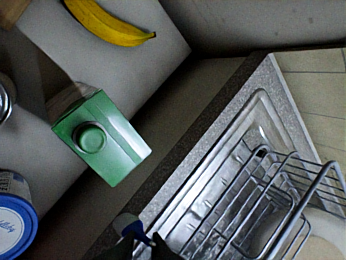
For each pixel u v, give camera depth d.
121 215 0.200
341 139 0.405
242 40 0.387
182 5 0.416
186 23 0.453
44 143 0.370
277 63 0.361
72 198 0.433
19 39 0.323
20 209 0.272
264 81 0.363
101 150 0.226
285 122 0.418
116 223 0.183
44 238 0.400
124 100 0.425
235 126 0.345
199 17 0.412
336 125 0.385
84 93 0.235
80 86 0.283
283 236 0.250
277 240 0.250
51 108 0.272
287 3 0.282
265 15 0.316
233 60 0.405
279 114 0.403
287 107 0.411
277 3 0.290
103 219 0.333
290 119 0.424
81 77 0.378
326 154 0.476
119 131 0.231
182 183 0.320
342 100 0.333
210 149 0.332
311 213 0.383
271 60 0.359
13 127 0.343
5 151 0.344
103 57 0.389
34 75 0.342
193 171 0.324
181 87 0.460
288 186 0.475
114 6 0.380
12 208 0.268
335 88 0.324
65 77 0.365
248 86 0.346
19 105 0.341
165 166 0.326
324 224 0.368
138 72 0.427
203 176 0.335
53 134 0.374
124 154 0.240
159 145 0.371
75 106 0.205
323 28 0.277
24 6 0.306
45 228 0.421
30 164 0.366
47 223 0.429
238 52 0.419
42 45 0.339
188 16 0.431
